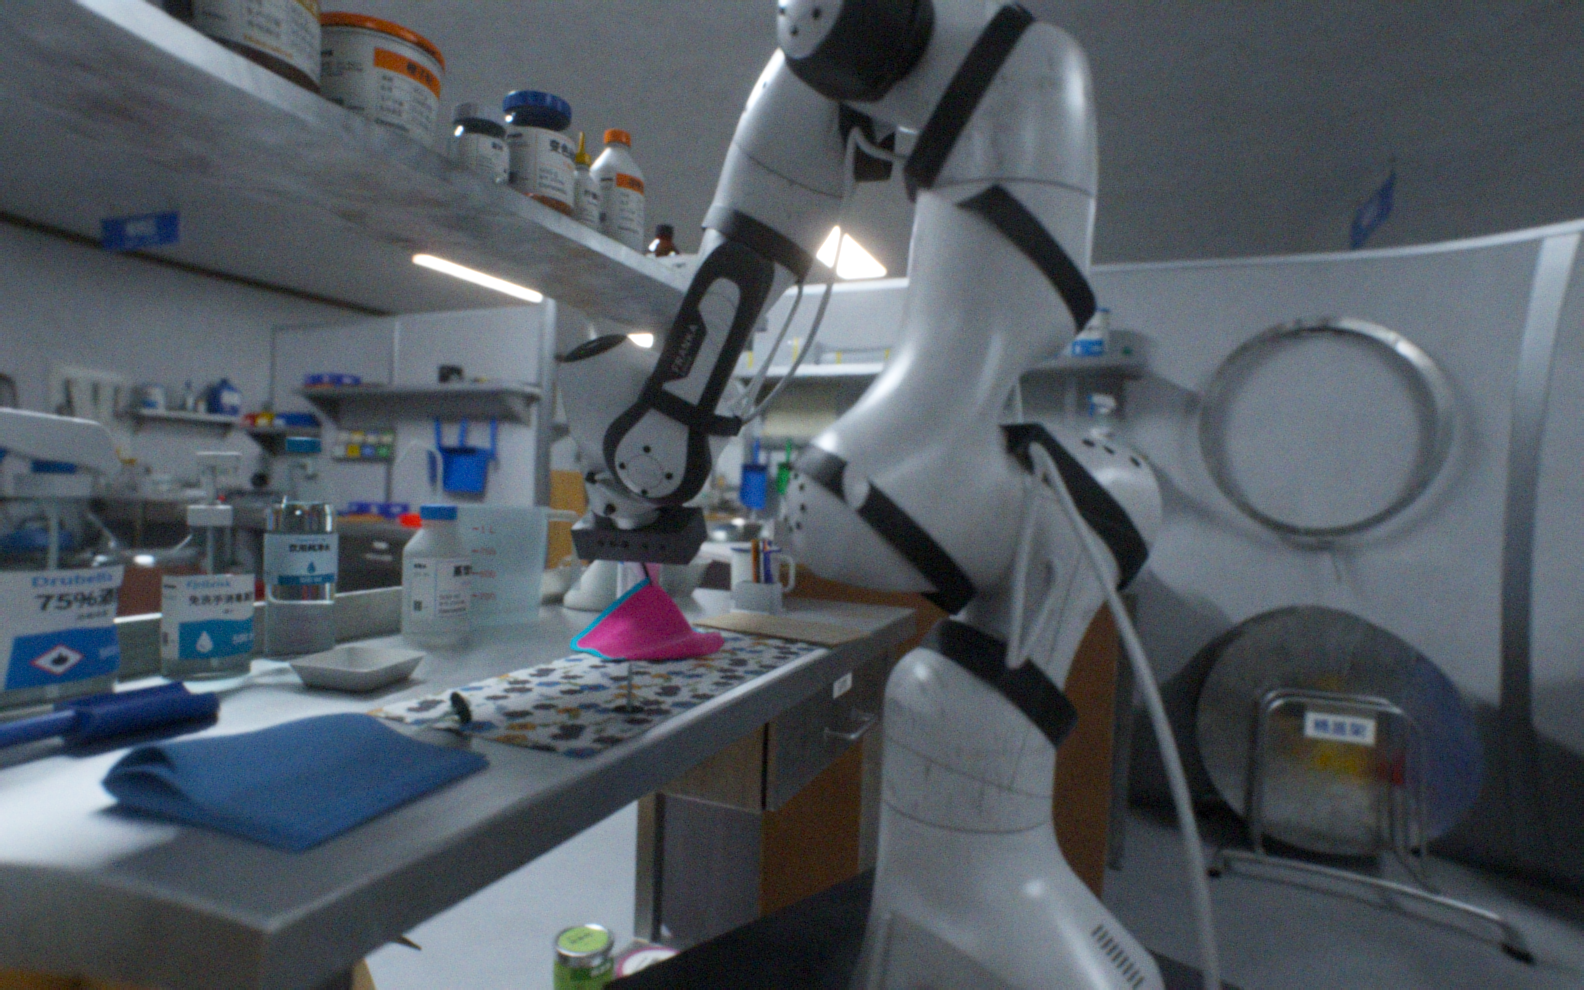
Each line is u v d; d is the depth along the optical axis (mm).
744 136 654
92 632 597
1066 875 512
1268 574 2577
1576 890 2329
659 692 725
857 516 468
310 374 4050
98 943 367
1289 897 2084
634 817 2491
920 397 483
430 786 484
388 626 968
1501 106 2916
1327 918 1993
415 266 5467
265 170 729
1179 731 2682
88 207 4451
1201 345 2654
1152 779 2714
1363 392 2469
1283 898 2077
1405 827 2126
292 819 413
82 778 482
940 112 482
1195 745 2662
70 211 4557
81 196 4290
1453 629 2384
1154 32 2398
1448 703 2159
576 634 993
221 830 412
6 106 3407
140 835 407
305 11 630
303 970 343
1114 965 467
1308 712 2119
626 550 901
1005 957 464
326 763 492
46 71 596
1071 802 1828
